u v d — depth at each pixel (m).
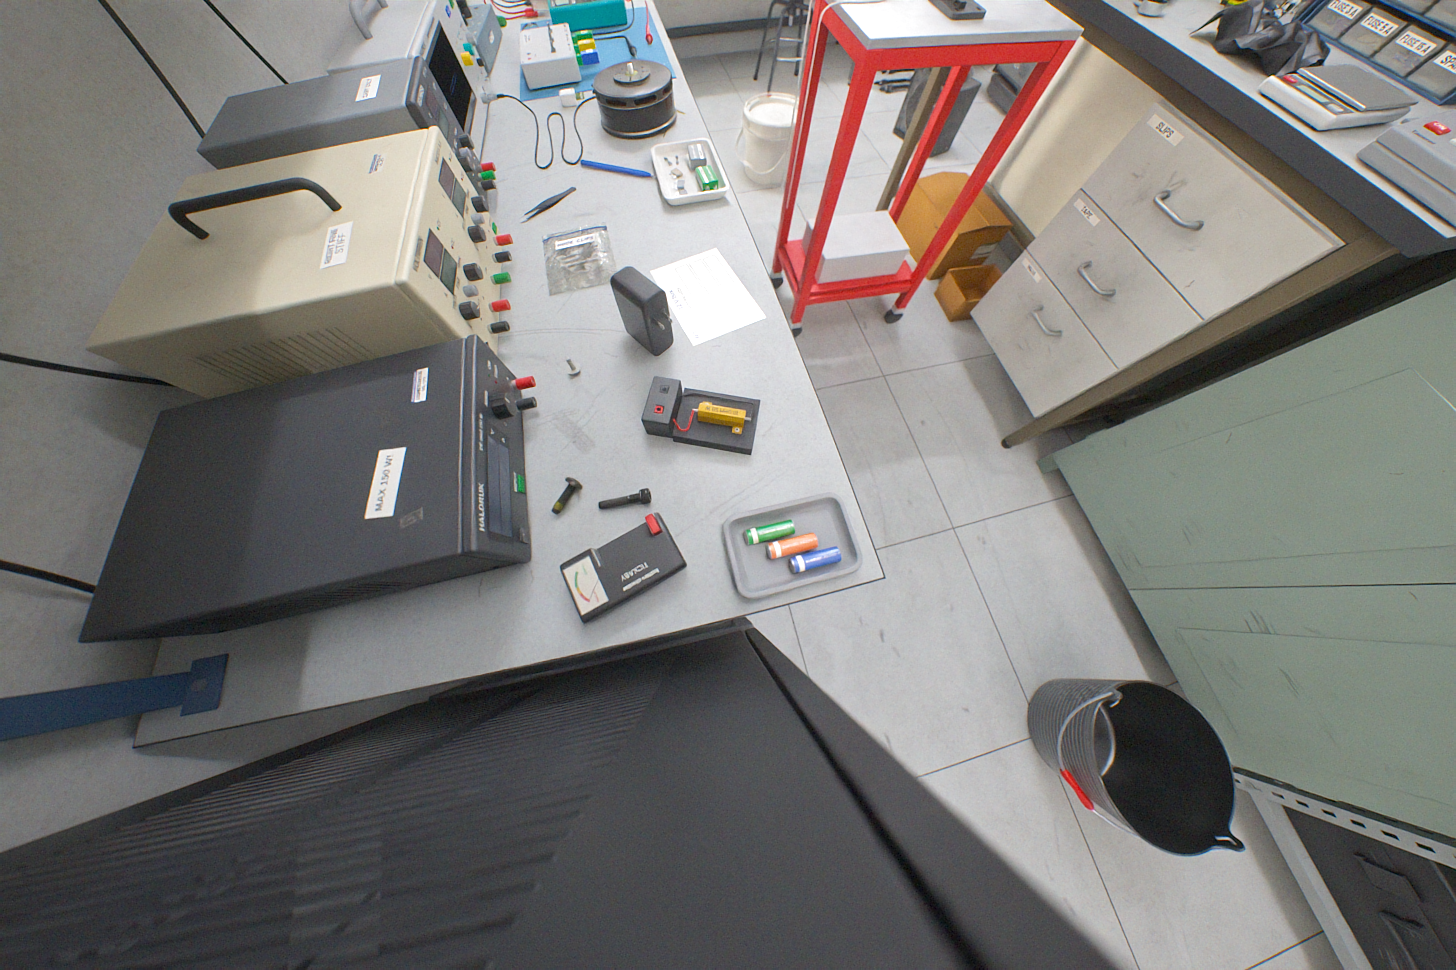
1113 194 0.734
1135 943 0.733
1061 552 1.067
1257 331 0.774
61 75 0.325
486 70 0.704
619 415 0.403
